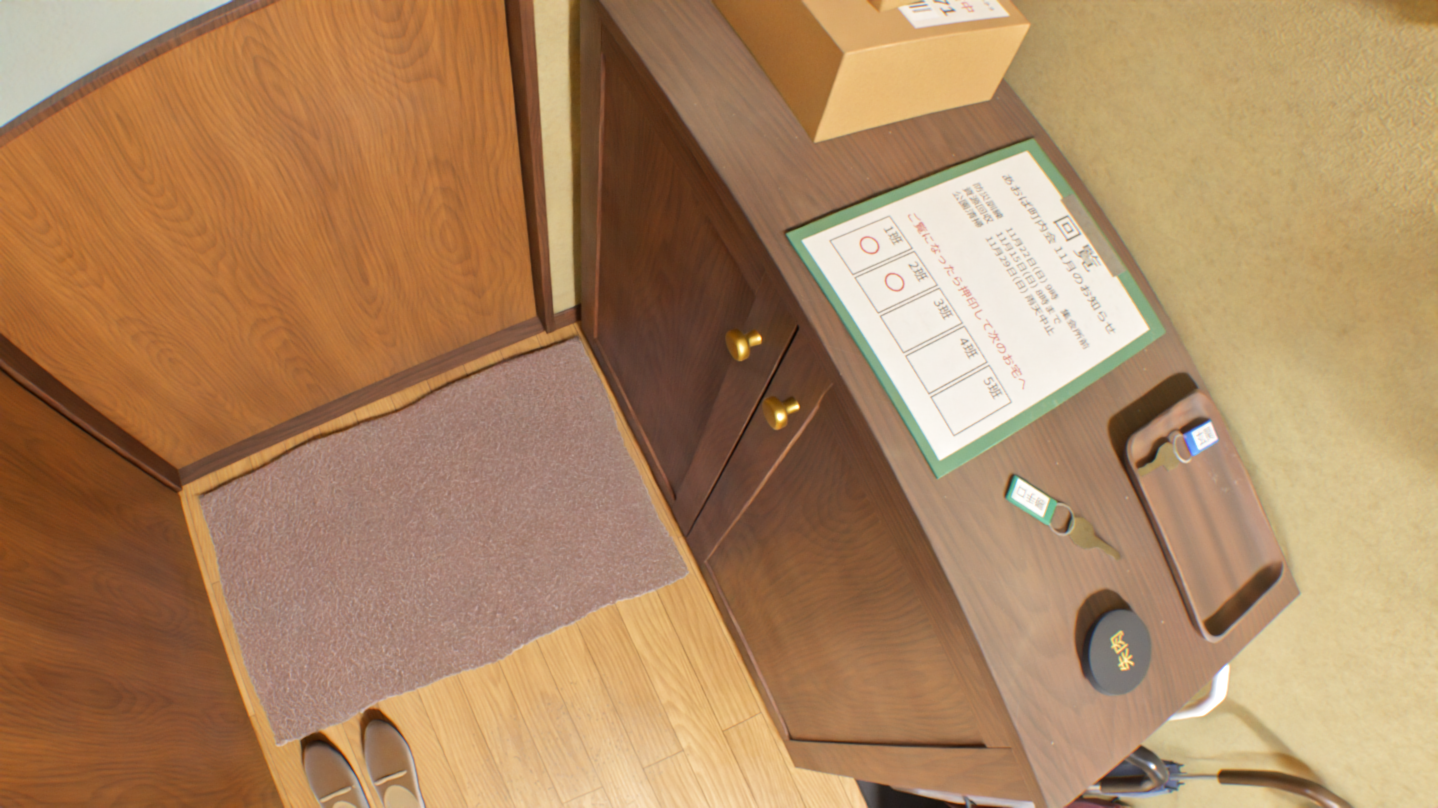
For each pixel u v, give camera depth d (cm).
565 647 146.5
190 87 79.3
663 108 74.3
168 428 141.2
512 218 132.0
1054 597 57.4
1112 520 59.3
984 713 60.0
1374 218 41.6
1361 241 42.9
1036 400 62.2
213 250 106.0
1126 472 60.6
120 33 68.9
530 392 161.0
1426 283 40.4
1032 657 56.0
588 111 98.2
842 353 63.9
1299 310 49.7
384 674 143.5
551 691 144.0
